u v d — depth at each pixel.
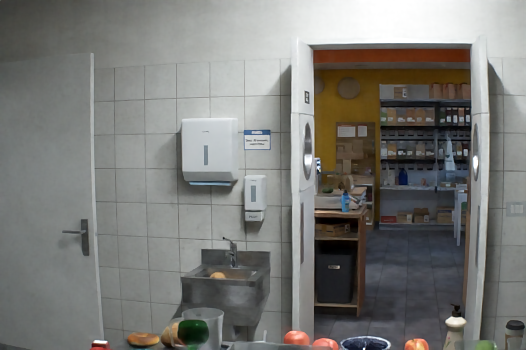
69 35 3.565
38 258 3.445
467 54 8.900
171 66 3.421
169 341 1.923
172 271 3.513
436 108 9.994
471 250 3.100
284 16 3.250
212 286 3.098
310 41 3.217
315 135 10.577
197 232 3.458
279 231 3.346
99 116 3.551
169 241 3.502
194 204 3.449
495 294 3.092
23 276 3.482
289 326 3.373
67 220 3.378
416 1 3.079
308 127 3.169
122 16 3.472
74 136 3.329
